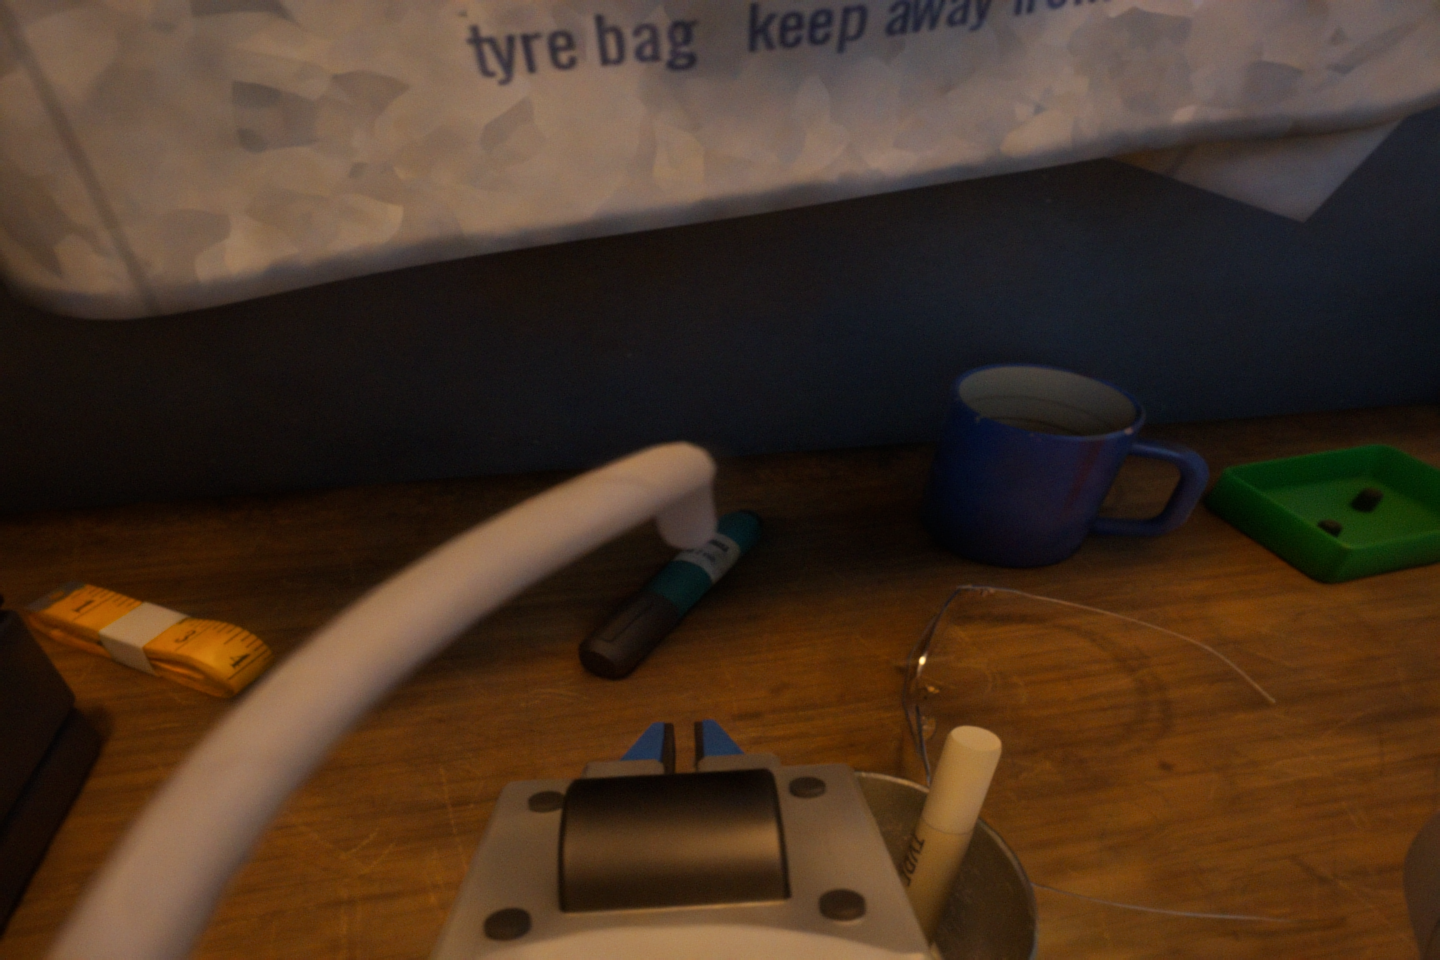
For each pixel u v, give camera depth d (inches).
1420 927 6.02
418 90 7.21
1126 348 21.09
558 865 5.20
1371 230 20.22
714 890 5.12
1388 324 22.32
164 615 14.25
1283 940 11.21
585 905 5.10
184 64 6.21
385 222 7.53
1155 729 14.07
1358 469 20.45
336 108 6.98
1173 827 12.54
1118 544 18.25
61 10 5.69
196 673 13.78
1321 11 8.13
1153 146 9.09
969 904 9.94
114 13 5.83
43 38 5.72
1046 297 19.64
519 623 15.59
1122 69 8.57
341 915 11.00
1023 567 17.32
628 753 8.07
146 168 6.38
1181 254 19.60
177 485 18.33
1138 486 20.16
